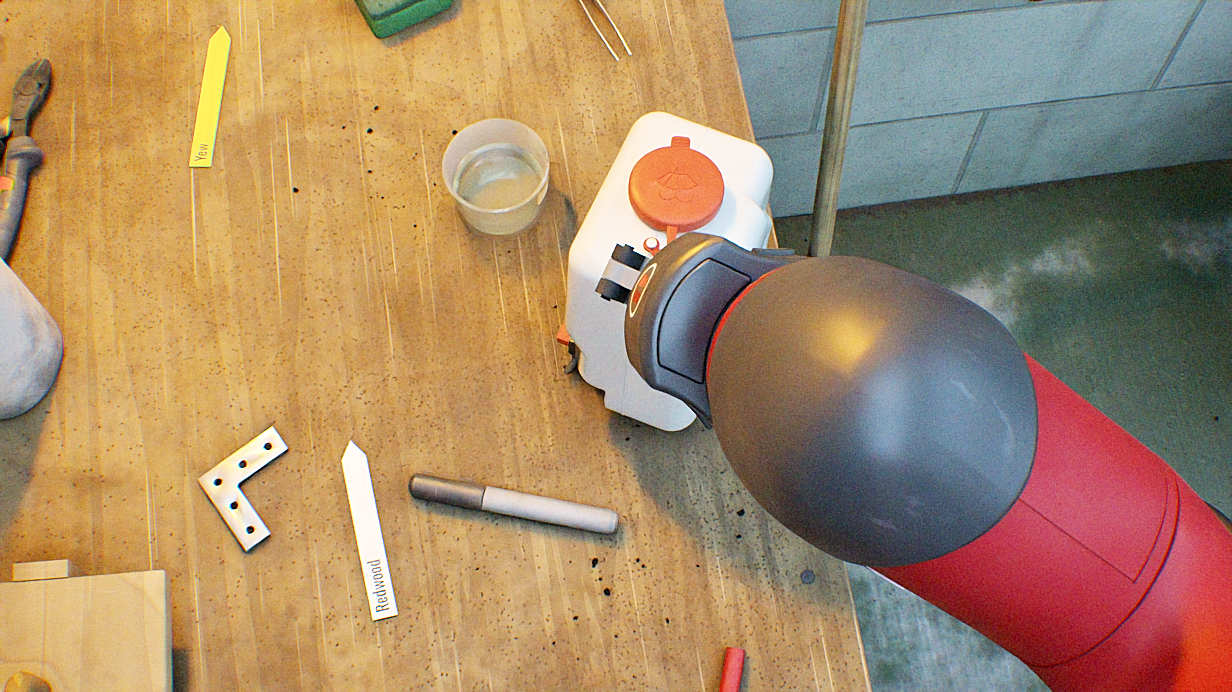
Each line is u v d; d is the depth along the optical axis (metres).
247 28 1.095
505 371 0.993
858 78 1.709
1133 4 1.641
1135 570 0.463
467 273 1.020
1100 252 2.004
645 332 0.551
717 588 0.939
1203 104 1.894
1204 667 0.444
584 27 1.094
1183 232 2.017
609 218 0.839
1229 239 2.013
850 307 0.456
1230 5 1.670
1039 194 2.036
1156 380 1.934
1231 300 1.978
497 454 0.972
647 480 0.966
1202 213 2.028
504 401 0.986
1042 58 1.727
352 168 1.050
